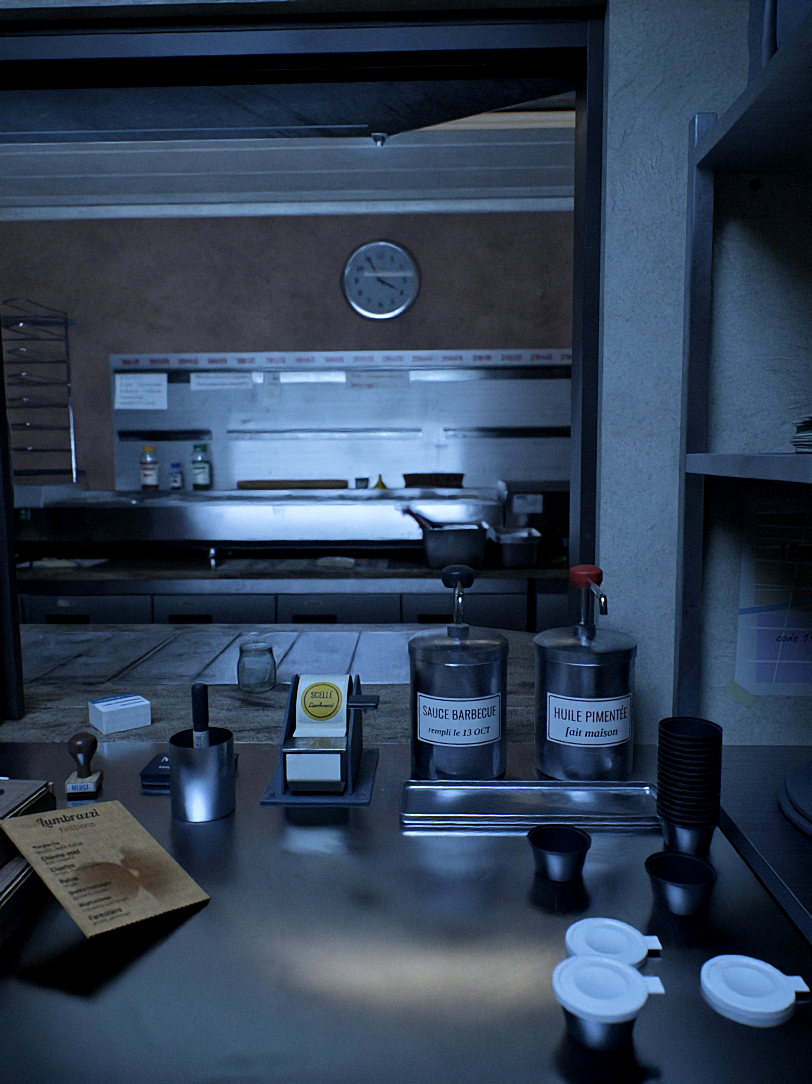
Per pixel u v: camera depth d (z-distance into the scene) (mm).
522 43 1066
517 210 3562
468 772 990
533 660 1584
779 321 1066
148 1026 579
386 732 1183
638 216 1057
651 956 655
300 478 3732
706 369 1040
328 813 919
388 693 1375
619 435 1089
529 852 826
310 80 1162
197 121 1545
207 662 1557
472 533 2949
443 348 3649
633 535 1103
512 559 2960
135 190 3400
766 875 802
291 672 1503
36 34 1084
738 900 735
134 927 701
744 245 1057
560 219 3572
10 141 1637
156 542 3323
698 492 1057
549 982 624
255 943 676
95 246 3648
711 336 1071
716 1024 577
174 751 898
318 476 3729
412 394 3675
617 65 1037
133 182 3301
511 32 1065
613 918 708
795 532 1095
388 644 1725
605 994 559
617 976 577
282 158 3045
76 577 2973
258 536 3294
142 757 1093
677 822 817
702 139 983
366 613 2979
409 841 851
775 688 1119
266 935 688
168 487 3756
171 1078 531
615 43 1035
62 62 1129
